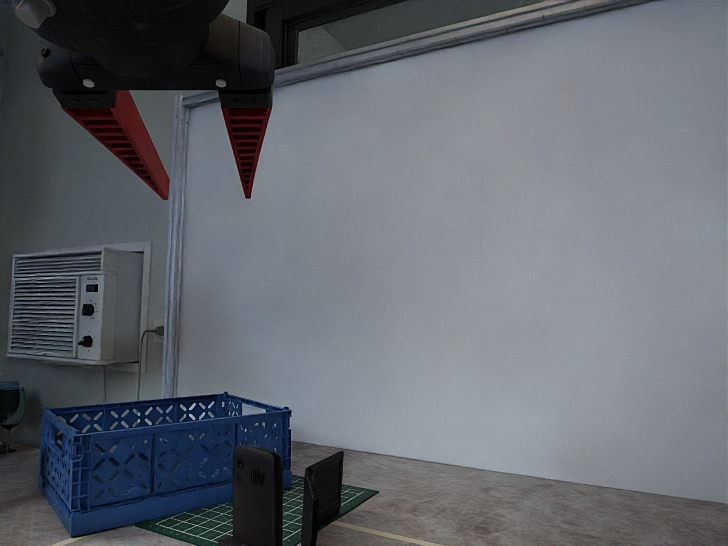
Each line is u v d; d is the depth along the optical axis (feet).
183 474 2.475
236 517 1.717
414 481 3.029
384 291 3.705
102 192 5.664
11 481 2.863
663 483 2.820
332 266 3.923
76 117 1.005
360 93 3.922
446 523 2.408
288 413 2.893
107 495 2.255
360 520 2.431
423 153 3.643
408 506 2.622
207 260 4.526
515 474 3.187
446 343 3.462
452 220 3.507
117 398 5.303
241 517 1.697
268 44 0.946
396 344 3.631
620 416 2.945
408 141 3.704
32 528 2.245
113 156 5.624
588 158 3.130
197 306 4.541
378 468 3.283
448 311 3.472
